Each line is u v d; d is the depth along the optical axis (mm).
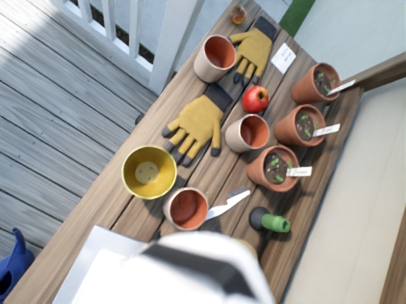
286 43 660
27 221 1061
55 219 1102
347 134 642
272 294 456
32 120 1113
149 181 470
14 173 1063
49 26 1187
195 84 538
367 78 596
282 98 631
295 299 471
